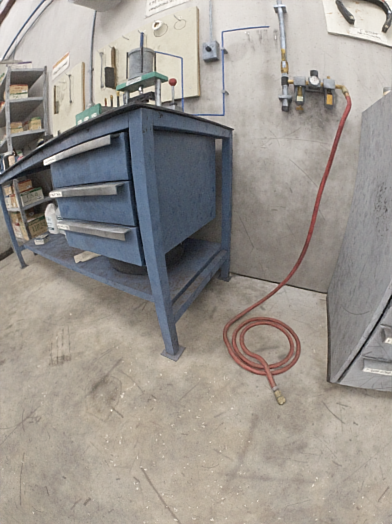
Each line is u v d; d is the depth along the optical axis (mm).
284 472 391
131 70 584
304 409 569
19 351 717
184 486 373
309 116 729
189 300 830
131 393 642
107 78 871
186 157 683
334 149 606
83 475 347
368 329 452
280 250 1123
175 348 787
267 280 1261
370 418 473
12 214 1749
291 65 625
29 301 1060
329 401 576
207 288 1208
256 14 509
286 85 656
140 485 361
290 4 409
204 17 592
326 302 1048
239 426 544
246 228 1150
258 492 348
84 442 449
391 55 356
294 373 704
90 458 405
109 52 824
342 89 546
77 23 722
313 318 958
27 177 1941
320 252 1023
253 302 1090
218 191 1113
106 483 345
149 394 646
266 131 851
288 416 556
